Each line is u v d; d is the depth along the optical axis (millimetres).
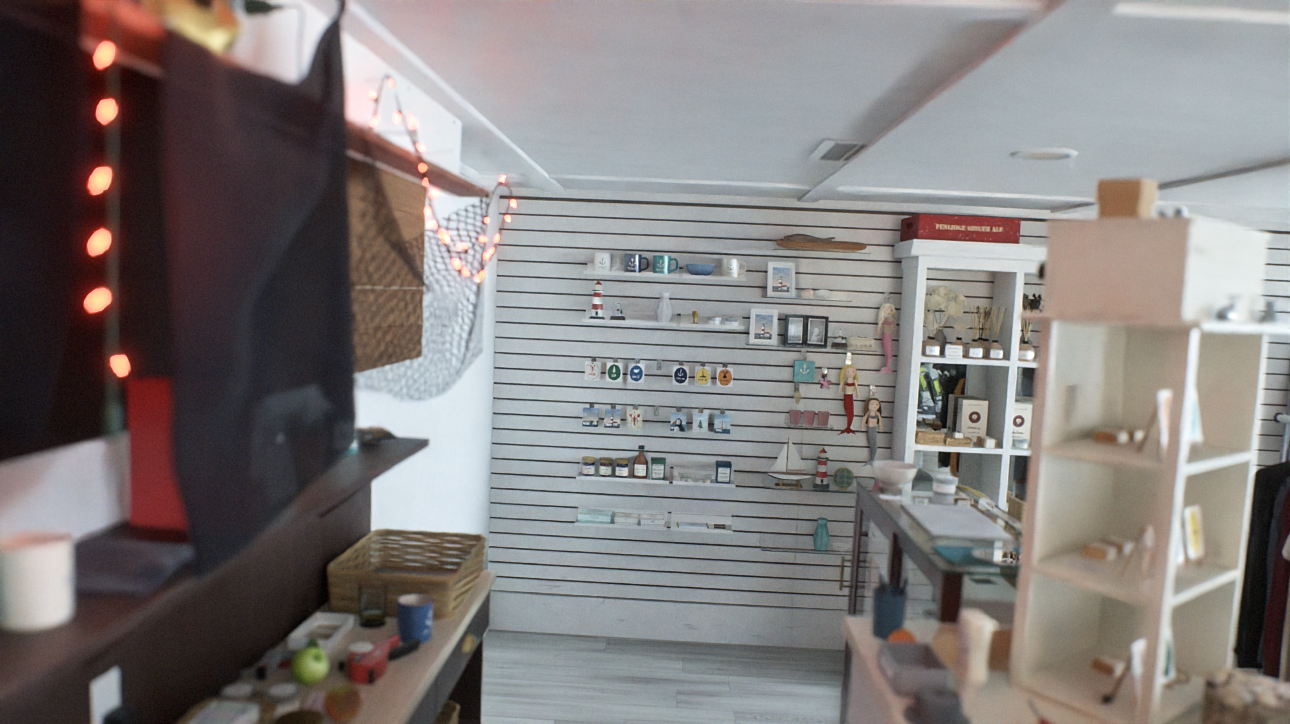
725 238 4399
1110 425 1748
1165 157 2676
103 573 1207
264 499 1197
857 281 4372
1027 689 1590
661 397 4464
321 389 1338
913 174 3331
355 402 1420
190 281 986
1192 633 1666
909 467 2800
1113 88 1879
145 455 1439
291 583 2157
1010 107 2119
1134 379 1746
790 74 1913
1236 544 1605
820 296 4298
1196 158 2661
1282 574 2739
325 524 2360
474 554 2520
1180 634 1683
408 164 1893
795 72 1893
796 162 3175
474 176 3797
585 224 4407
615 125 2612
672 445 4482
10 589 999
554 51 1810
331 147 1353
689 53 1781
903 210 4333
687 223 4384
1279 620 2751
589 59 1863
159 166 1512
